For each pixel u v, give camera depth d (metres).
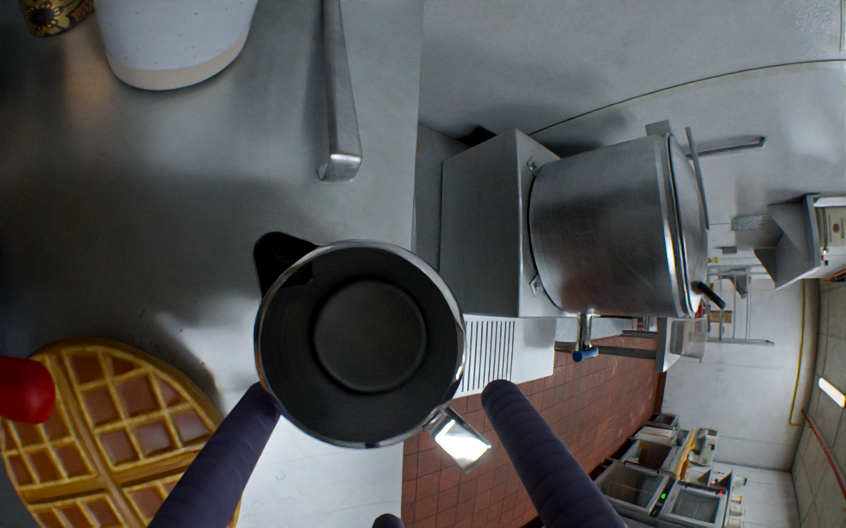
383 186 0.257
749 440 2.730
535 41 0.396
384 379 0.190
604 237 0.438
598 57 0.396
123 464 0.112
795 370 2.274
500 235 0.587
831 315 1.567
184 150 0.165
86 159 0.122
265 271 0.106
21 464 0.065
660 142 0.379
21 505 0.065
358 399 0.169
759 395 2.758
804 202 0.534
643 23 0.283
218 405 0.181
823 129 0.229
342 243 0.101
